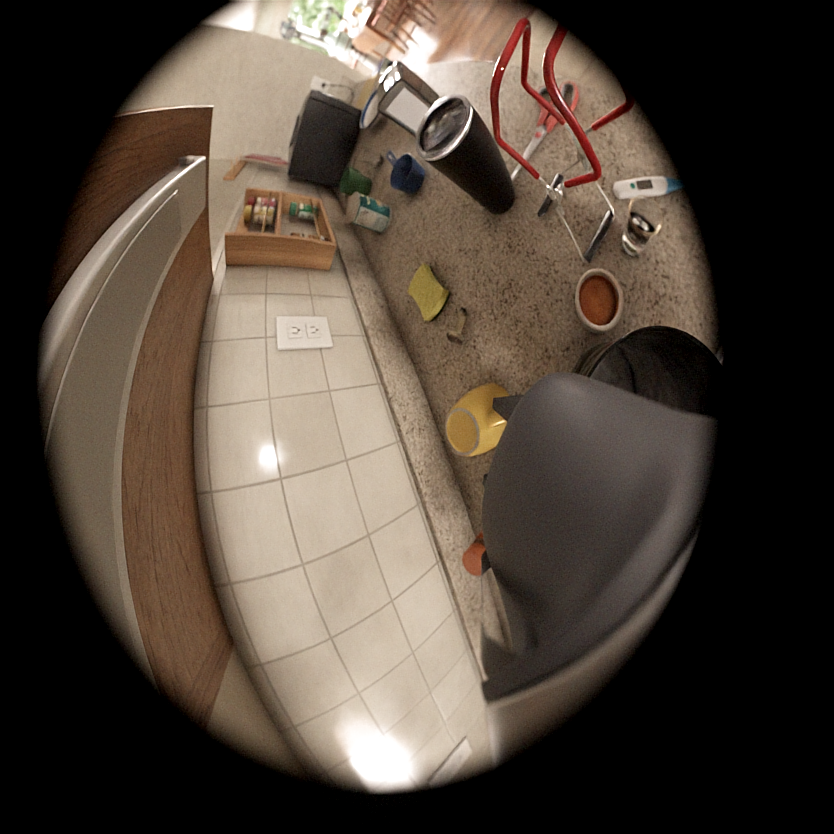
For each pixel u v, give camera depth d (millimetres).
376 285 541
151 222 56
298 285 414
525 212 199
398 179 394
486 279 282
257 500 204
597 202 102
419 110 249
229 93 341
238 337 288
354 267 534
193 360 212
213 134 468
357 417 339
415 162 322
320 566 201
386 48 1219
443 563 269
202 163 104
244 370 272
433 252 371
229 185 502
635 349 73
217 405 226
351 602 190
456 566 268
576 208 131
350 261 540
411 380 428
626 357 107
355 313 461
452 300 348
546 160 141
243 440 229
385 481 307
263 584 154
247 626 113
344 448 302
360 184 515
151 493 73
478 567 203
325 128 504
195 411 202
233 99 380
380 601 205
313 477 258
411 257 428
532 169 99
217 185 468
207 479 177
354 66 1437
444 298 347
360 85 540
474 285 303
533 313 222
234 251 322
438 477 344
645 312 80
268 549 181
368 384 383
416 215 396
